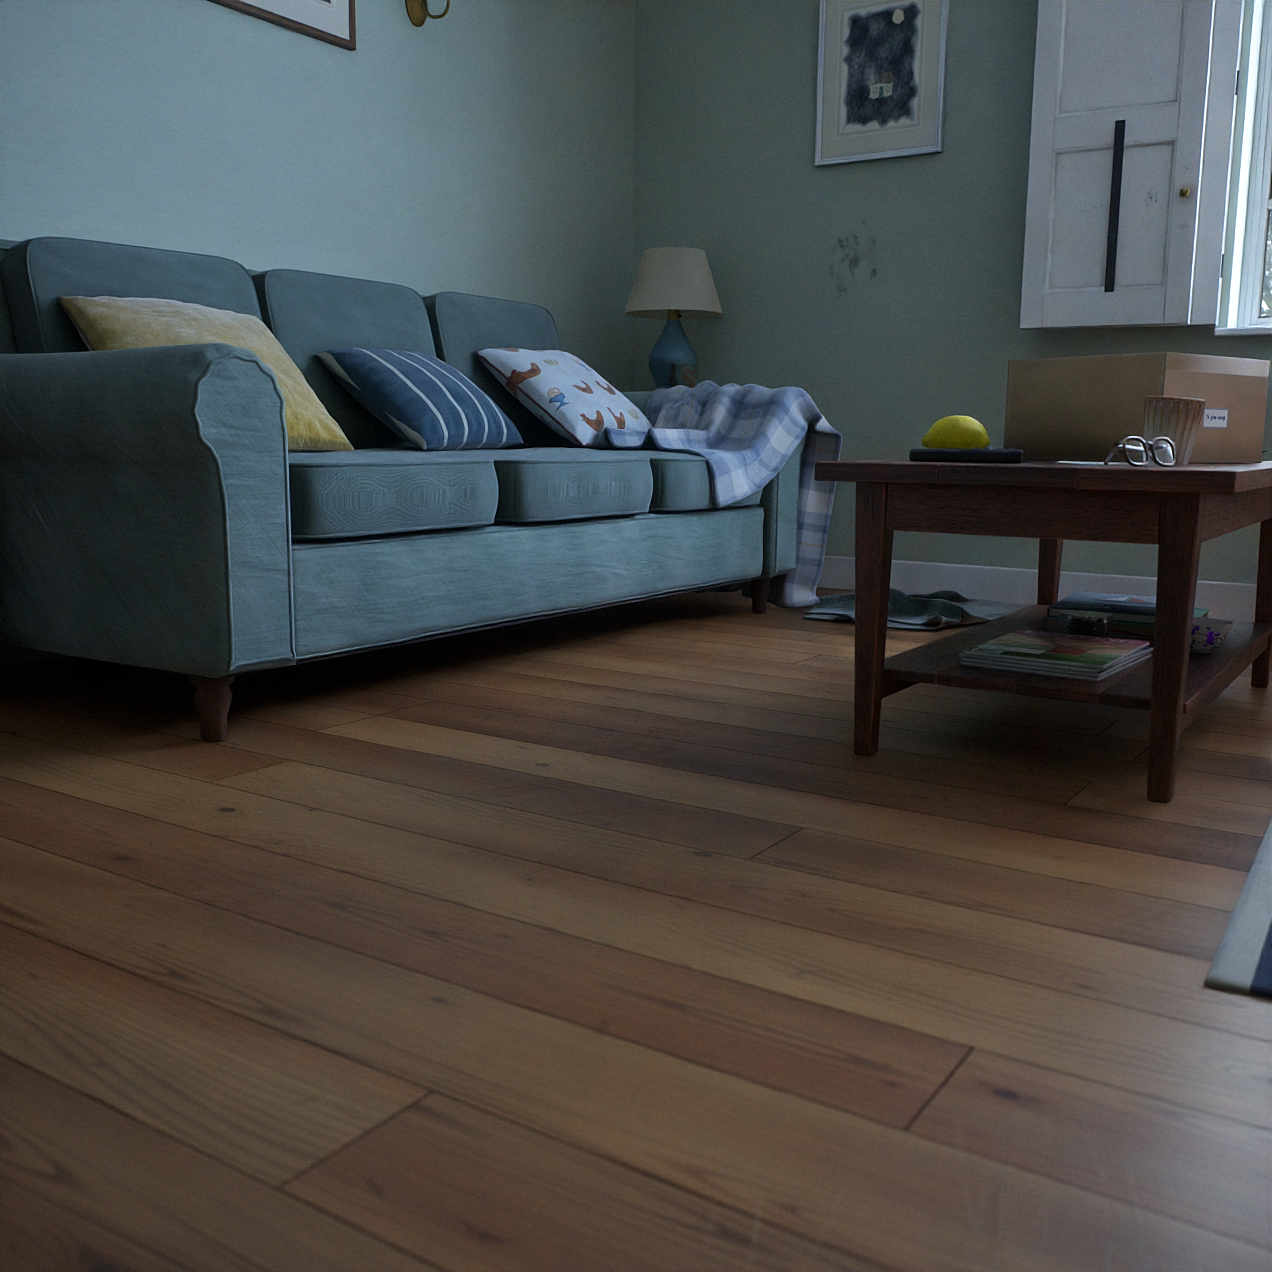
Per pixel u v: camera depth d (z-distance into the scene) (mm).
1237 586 3345
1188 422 1825
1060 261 3360
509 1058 962
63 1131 854
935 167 3665
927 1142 854
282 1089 912
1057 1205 785
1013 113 3526
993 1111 894
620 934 1204
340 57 3123
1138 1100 911
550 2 3778
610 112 4083
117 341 2215
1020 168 3534
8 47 2433
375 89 3229
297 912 1249
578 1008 1047
